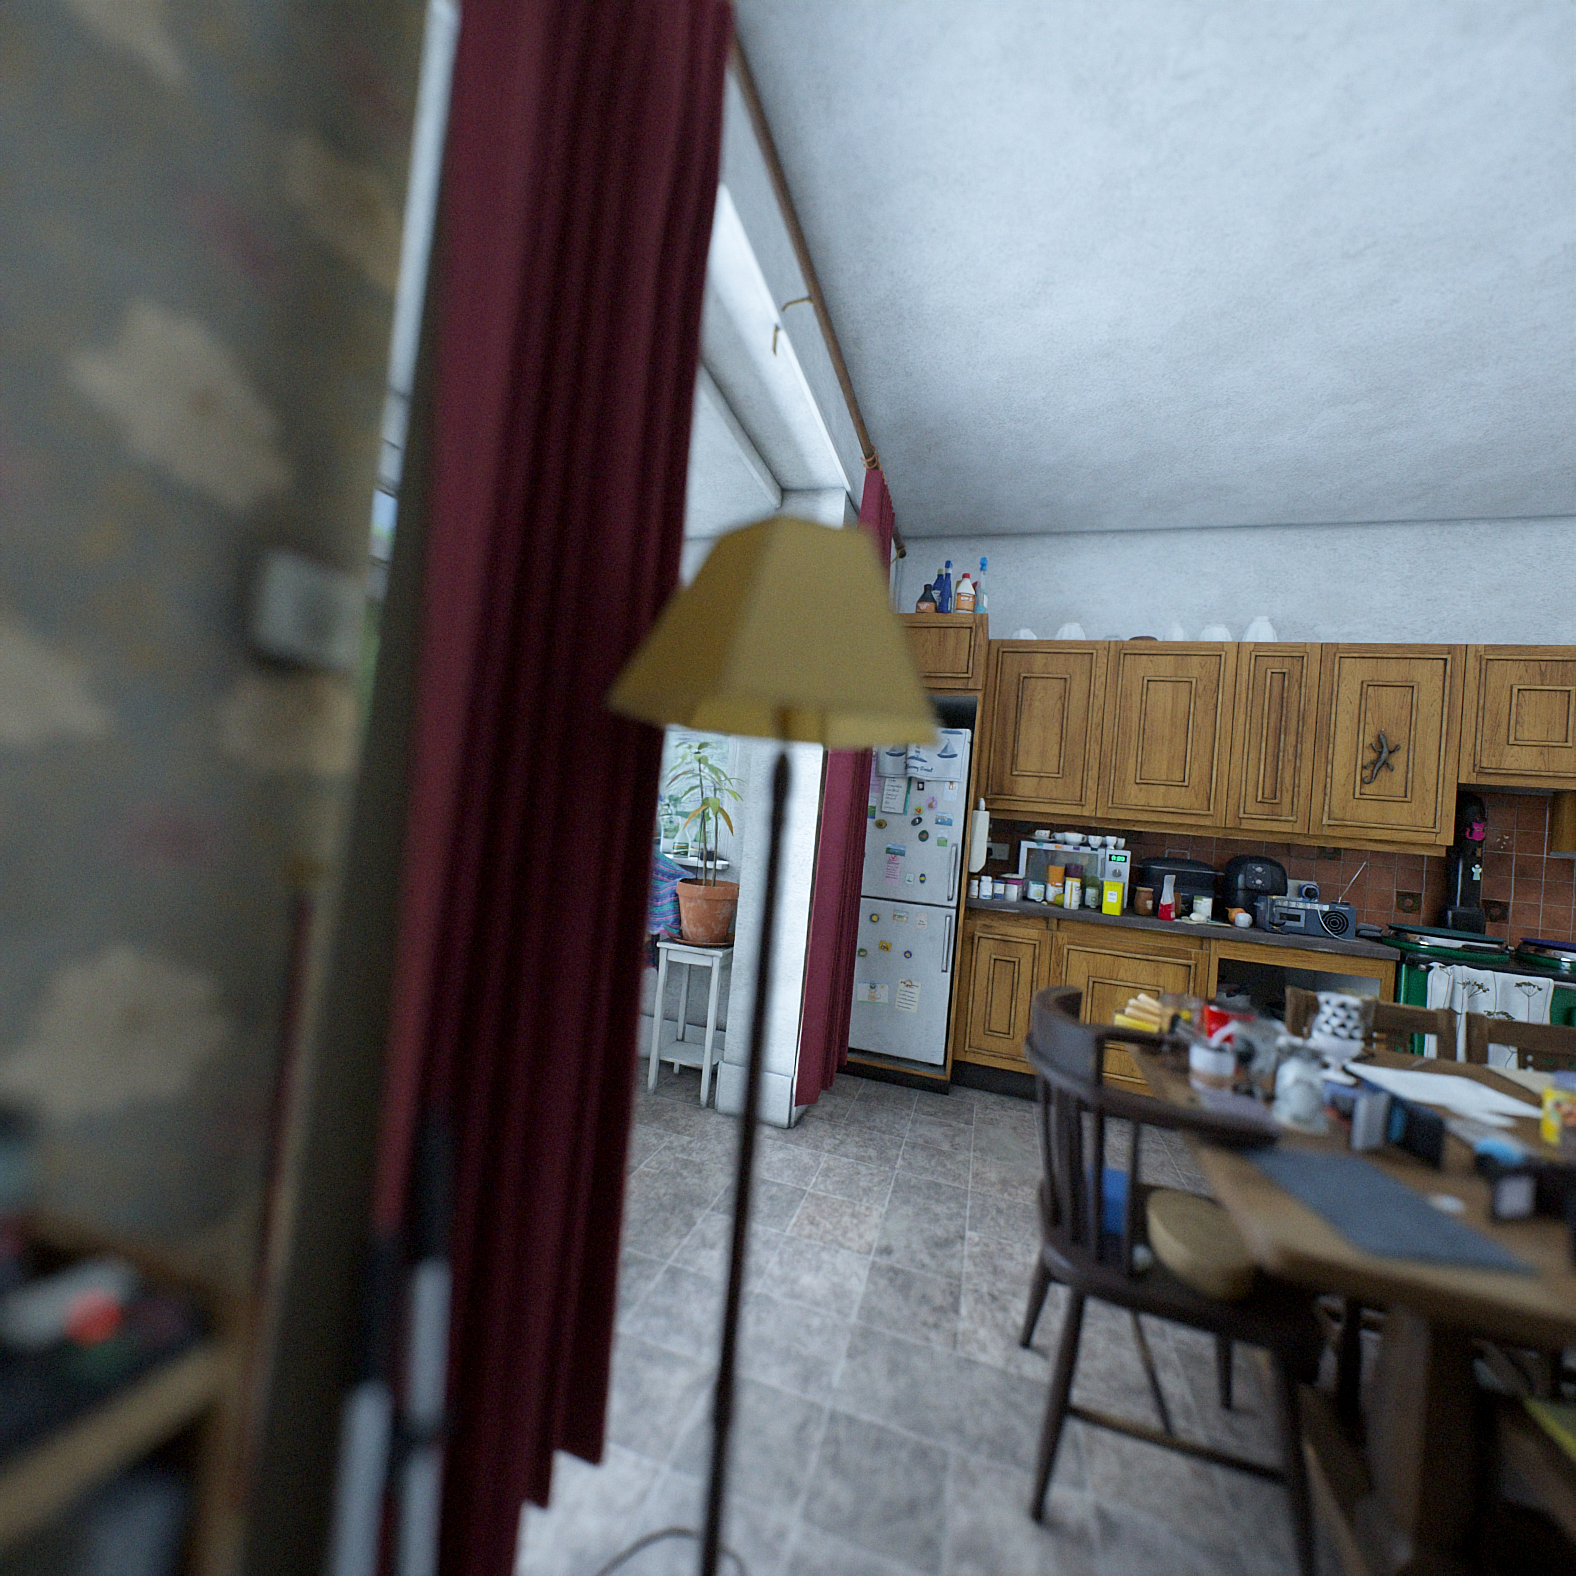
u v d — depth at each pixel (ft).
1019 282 6.836
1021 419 9.101
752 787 9.104
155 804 1.866
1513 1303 2.597
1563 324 6.745
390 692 2.183
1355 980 9.730
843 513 8.928
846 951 9.022
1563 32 4.426
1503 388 7.706
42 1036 1.678
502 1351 2.792
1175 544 11.847
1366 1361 5.529
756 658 2.343
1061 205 5.960
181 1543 1.347
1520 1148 3.696
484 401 2.146
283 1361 2.117
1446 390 7.821
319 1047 2.153
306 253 2.133
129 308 1.728
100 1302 1.317
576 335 2.789
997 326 7.460
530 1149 2.815
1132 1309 3.910
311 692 2.261
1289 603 11.296
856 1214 6.932
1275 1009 10.000
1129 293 6.849
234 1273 2.170
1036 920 10.367
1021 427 9.281
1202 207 5.860
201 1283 1.395
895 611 2.596
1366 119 5.050
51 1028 1.694
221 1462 1.349
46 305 1.583
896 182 5.885
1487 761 9.504
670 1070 10.197
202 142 1.849
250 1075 2.169
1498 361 7.308
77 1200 1.771
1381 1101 3.807
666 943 9.306
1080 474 10.344
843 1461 4.266
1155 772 10.726
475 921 2.636
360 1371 1.645
